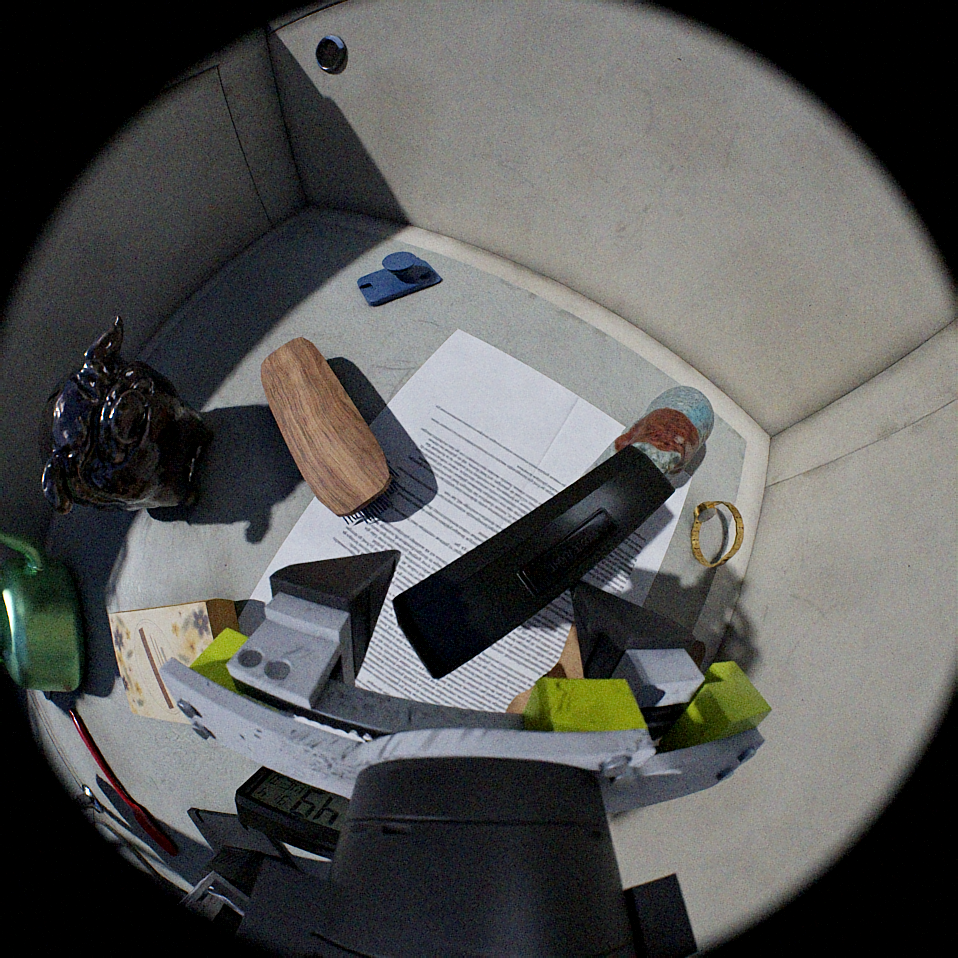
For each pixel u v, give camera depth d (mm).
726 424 313
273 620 67
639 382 313
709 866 72
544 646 232
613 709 51
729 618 250
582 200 233
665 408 209
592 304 343
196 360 278
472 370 295
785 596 195
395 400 279
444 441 272
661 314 304
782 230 131
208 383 270
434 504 257
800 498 229
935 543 57
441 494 259
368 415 274
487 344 306
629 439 223
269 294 312
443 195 300
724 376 311
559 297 340
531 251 328
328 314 305
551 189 237
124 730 138
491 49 96
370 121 207
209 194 216
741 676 63
